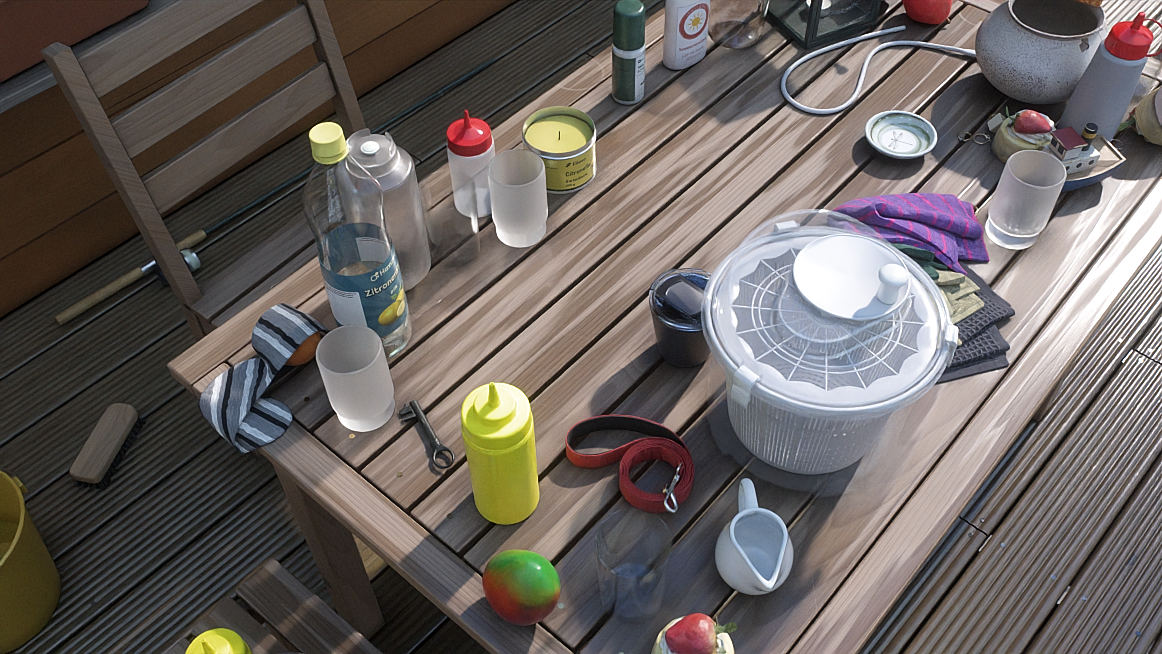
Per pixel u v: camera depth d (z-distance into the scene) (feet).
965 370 4.048
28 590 5.755
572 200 4.683
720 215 4.608
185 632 6.004
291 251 5.834
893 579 3.521
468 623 3.451
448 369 4.105
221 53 5.256
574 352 4.147
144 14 6.401
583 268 4.426
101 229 7.763
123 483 6.631
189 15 5.025
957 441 3.858
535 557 3.299
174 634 6.004
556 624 3.442
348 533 5.193
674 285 3.954
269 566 4.637
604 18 9.646
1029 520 6.360
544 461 3.834
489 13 9.677
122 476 6.664
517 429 3.292
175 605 6.109
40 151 7.082
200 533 6.409
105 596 6.155
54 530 6.437
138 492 6.589
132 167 5.053
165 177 5.239
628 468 3.743
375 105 8.921
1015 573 6.145
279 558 6.288
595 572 3.555
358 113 5.998
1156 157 4.793
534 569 3.253
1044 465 6.834
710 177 4.761
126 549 6.342
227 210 8.155
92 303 7.509
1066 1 4.961
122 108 7.386
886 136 4.873
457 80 9.027
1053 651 5.853
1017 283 4.332
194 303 5.606
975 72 5.201
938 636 5.918
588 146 4.594
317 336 4.075
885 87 5.140
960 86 5.135
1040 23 5.140
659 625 3.434
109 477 6.661
